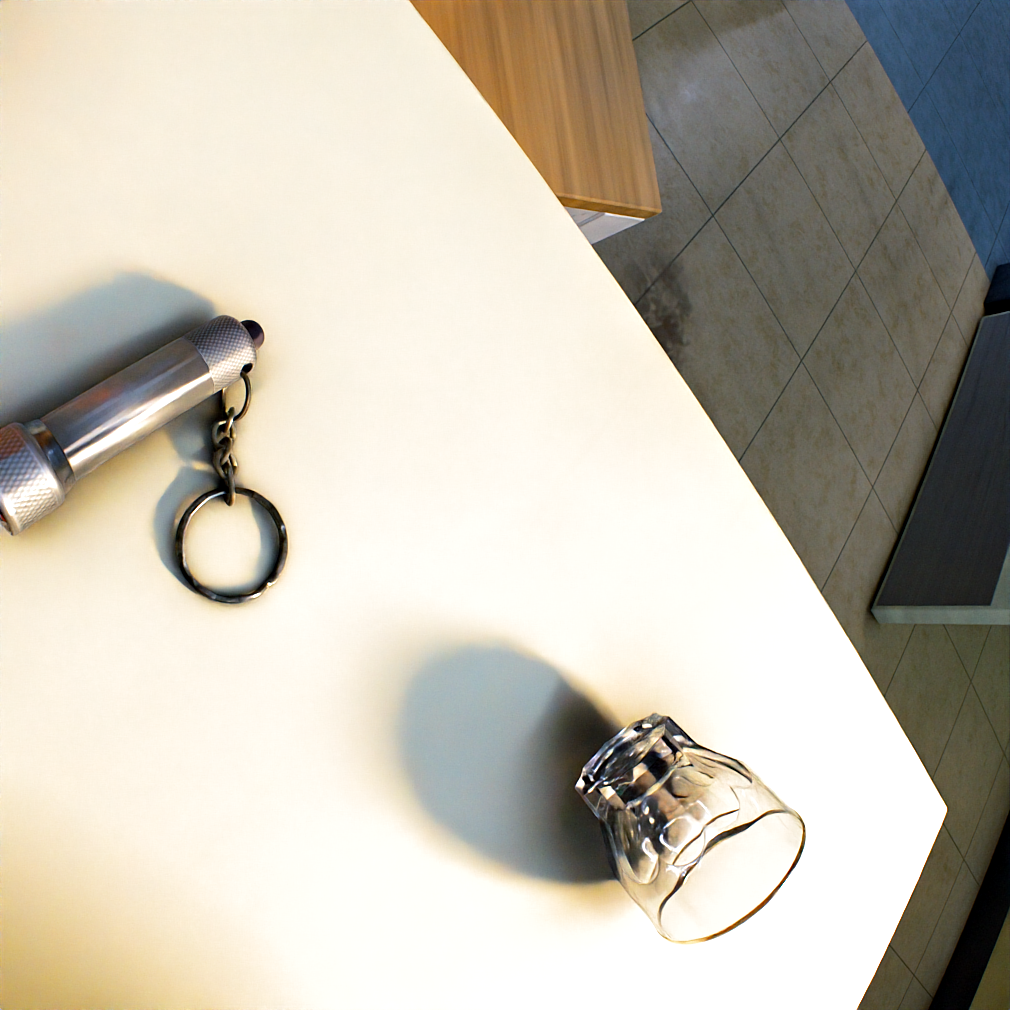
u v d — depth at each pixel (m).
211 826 0.171
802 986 0.289
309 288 0.195
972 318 2.071
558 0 0.490
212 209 0.181
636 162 0.517
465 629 0.214
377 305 0.205
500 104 0.456
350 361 0.200
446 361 0.216
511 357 0.228
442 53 0.222
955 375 1.971
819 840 0.297
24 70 0.156
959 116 2.193
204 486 0.177
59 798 0.153
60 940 0.149
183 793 0.169
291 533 0.188
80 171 0.163
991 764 1.995
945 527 1.646
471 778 0.211
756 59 1.584
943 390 1.922
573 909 0.227
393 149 0.210
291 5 0.195
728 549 0.274
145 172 0.172
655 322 1.336
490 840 0.213
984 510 1.602
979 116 2.295
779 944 0.281
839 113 1.758
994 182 2.295
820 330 1.614
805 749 0.294
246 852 0.175
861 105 1.827
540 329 0.235
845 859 0.307
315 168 0.197
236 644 0.179
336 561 0.194
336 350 0.198
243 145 0.186
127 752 0.163
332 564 0.194
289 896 0.180
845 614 1.597
